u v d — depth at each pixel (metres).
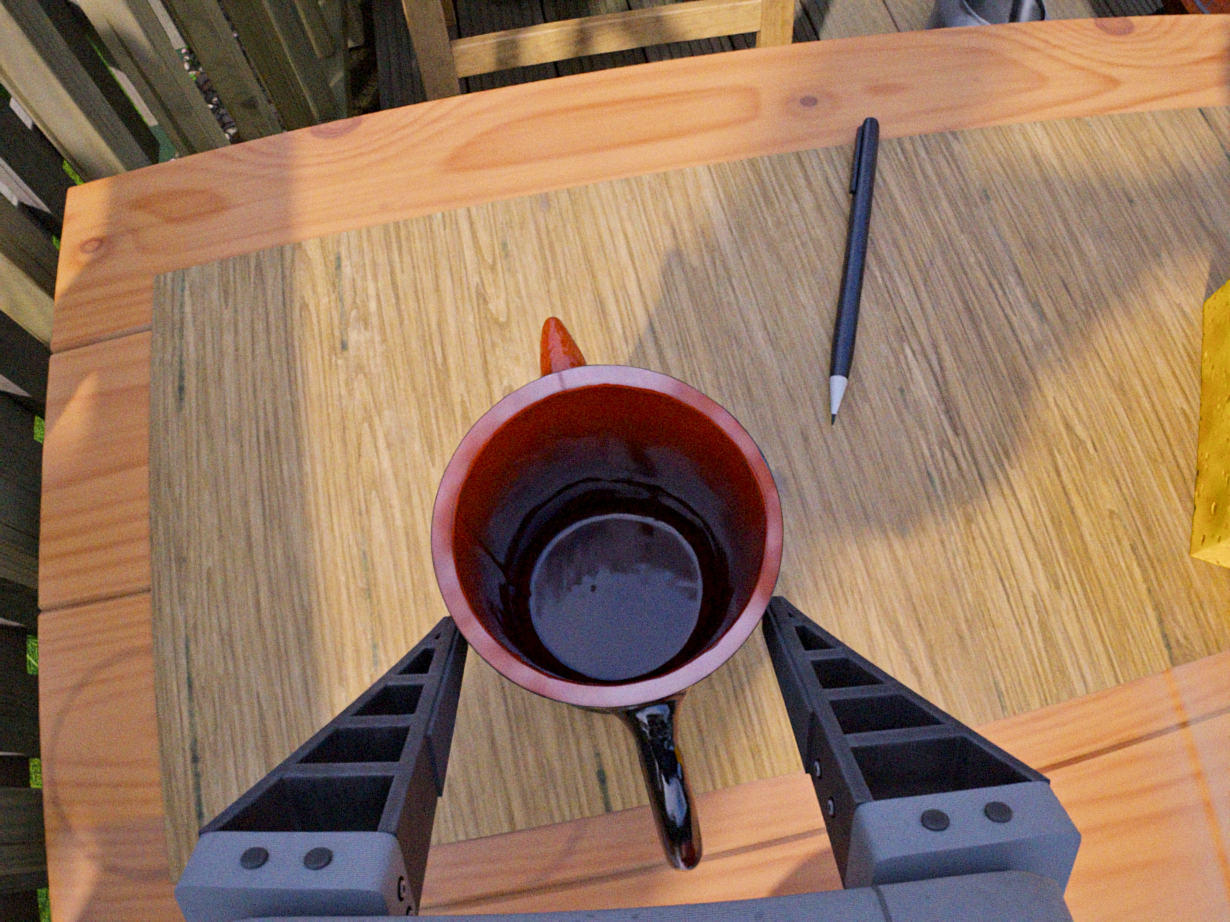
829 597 0.285
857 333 0.319
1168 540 0.288
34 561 0.333
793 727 0.174
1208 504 0.282
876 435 0.305
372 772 0.146
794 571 0.288
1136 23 0.382
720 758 0.267
